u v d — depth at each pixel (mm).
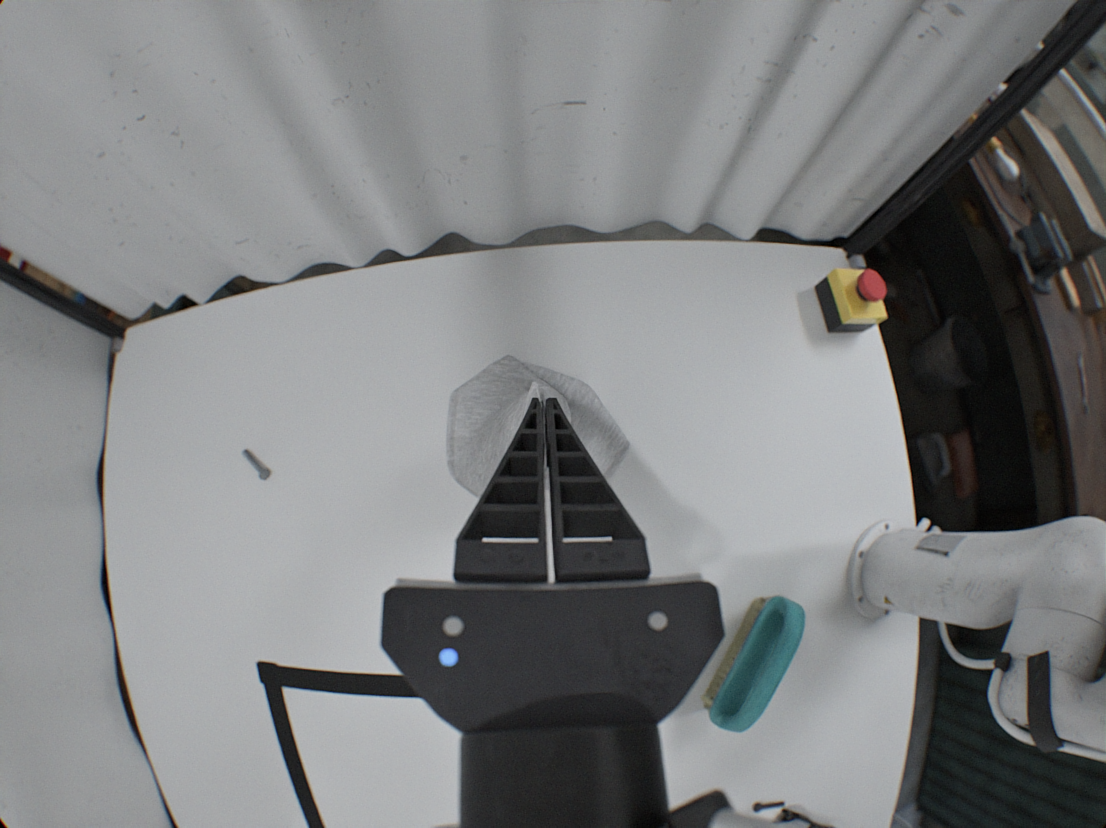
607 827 65
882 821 323
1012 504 1003
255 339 448
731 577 411
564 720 96
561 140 350
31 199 177
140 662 345
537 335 459
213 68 173
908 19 164
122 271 349
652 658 110
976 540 262
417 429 433
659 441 439
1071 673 105
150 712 328
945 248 1237
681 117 326
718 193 436
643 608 122
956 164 279
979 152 637
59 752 167
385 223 413
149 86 162
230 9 140
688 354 461
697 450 439
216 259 419
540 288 471
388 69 243
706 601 124
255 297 460
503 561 134
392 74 250
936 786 913
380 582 398
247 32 164
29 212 183
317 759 344
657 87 281
